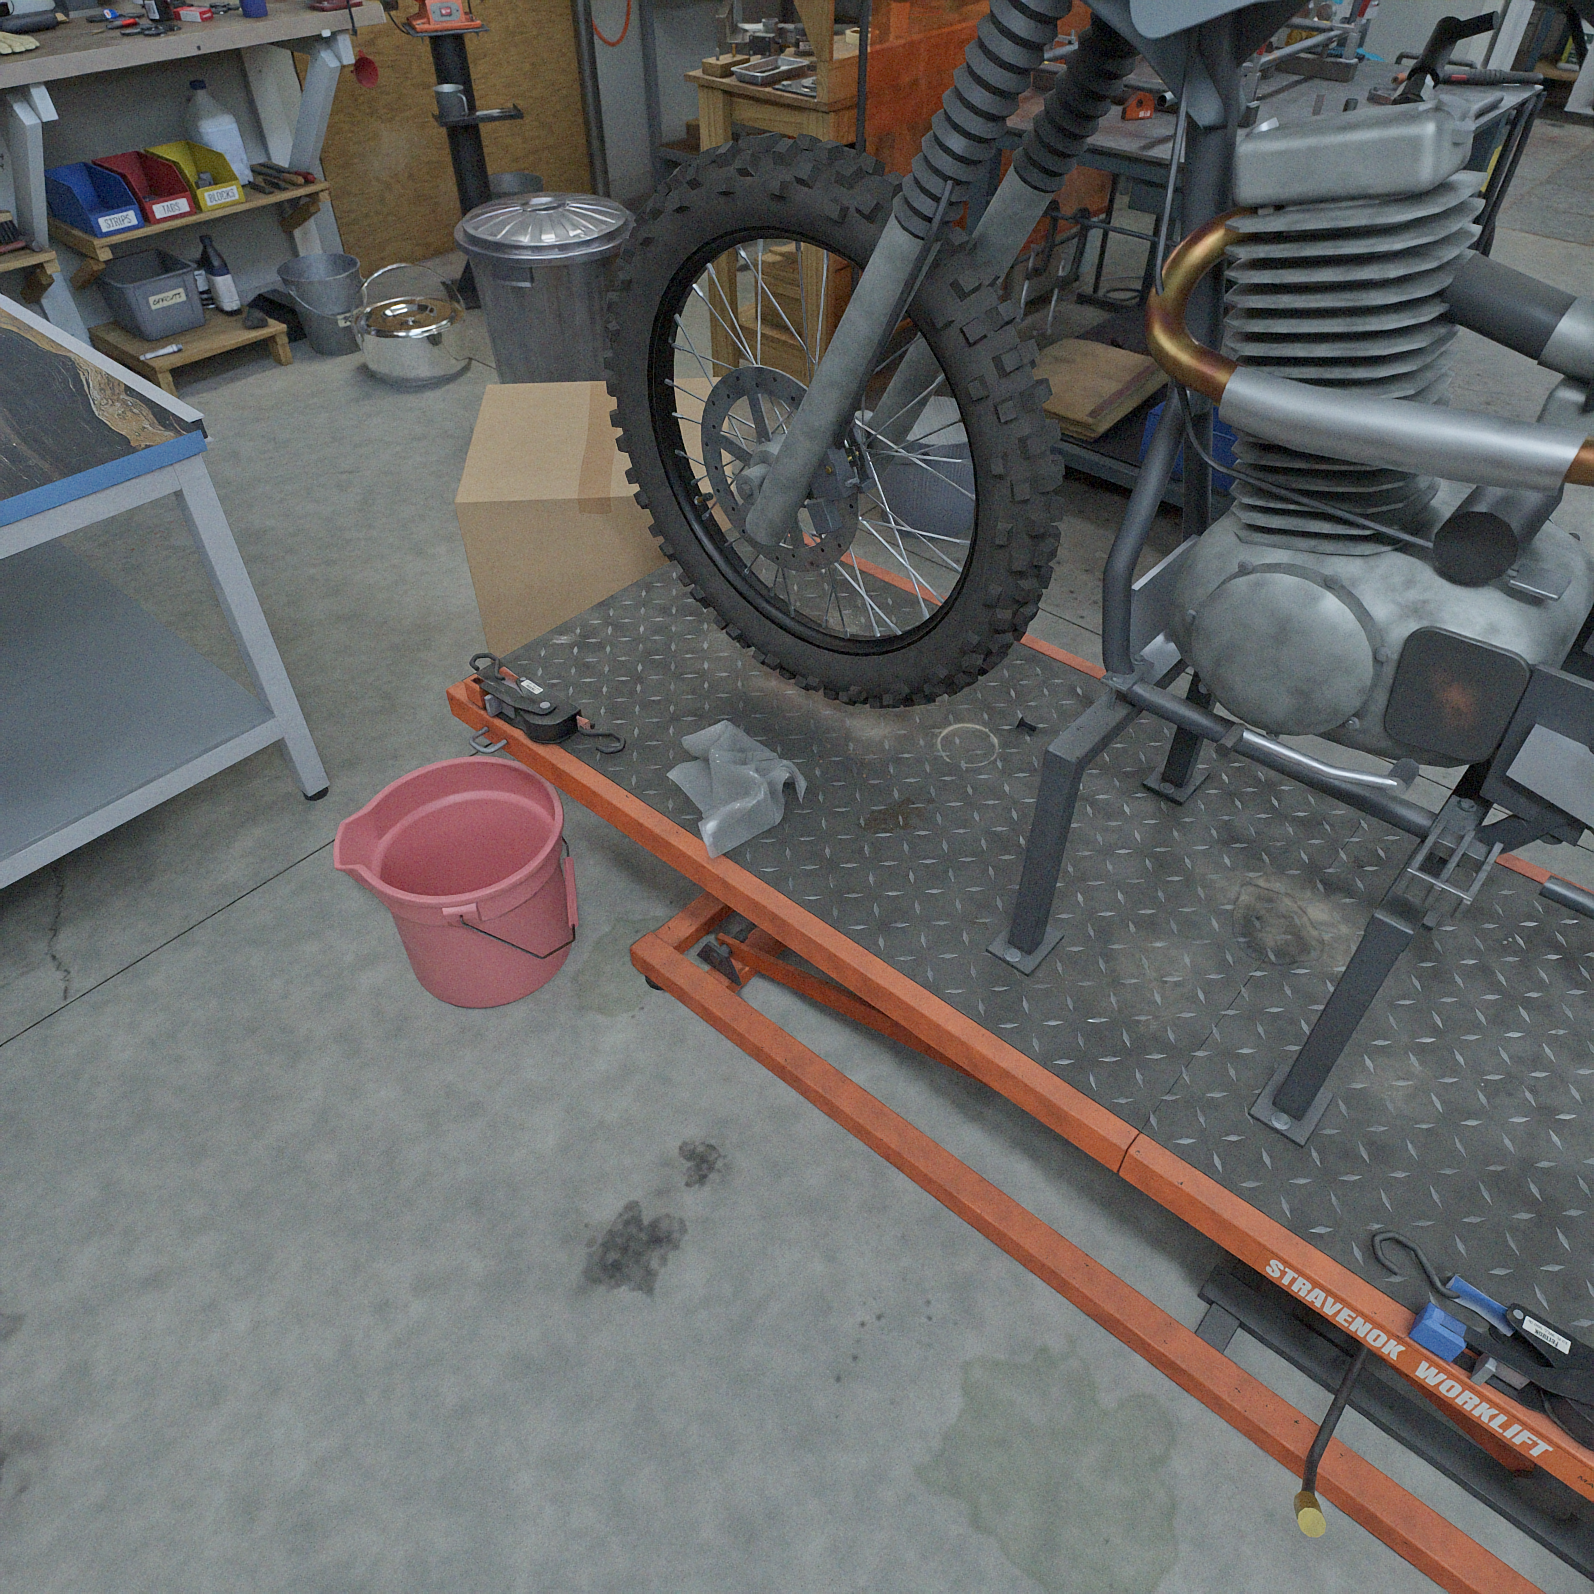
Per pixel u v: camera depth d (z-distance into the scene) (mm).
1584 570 950
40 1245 1588
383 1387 1454
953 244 1120
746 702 1675
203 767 2012
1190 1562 1318
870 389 3616
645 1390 1452
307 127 3565
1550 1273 1063
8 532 1603
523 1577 1306
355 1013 1873
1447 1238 1087
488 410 2334
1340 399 830
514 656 1756
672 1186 1654
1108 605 1120
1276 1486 1375
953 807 1515
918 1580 1305
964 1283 1552
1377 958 995
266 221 3938
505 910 1721
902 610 1849
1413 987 1302
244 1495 1366
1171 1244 1593
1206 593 1037
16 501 1584
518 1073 1791
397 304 3663
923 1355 1484
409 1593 1295
